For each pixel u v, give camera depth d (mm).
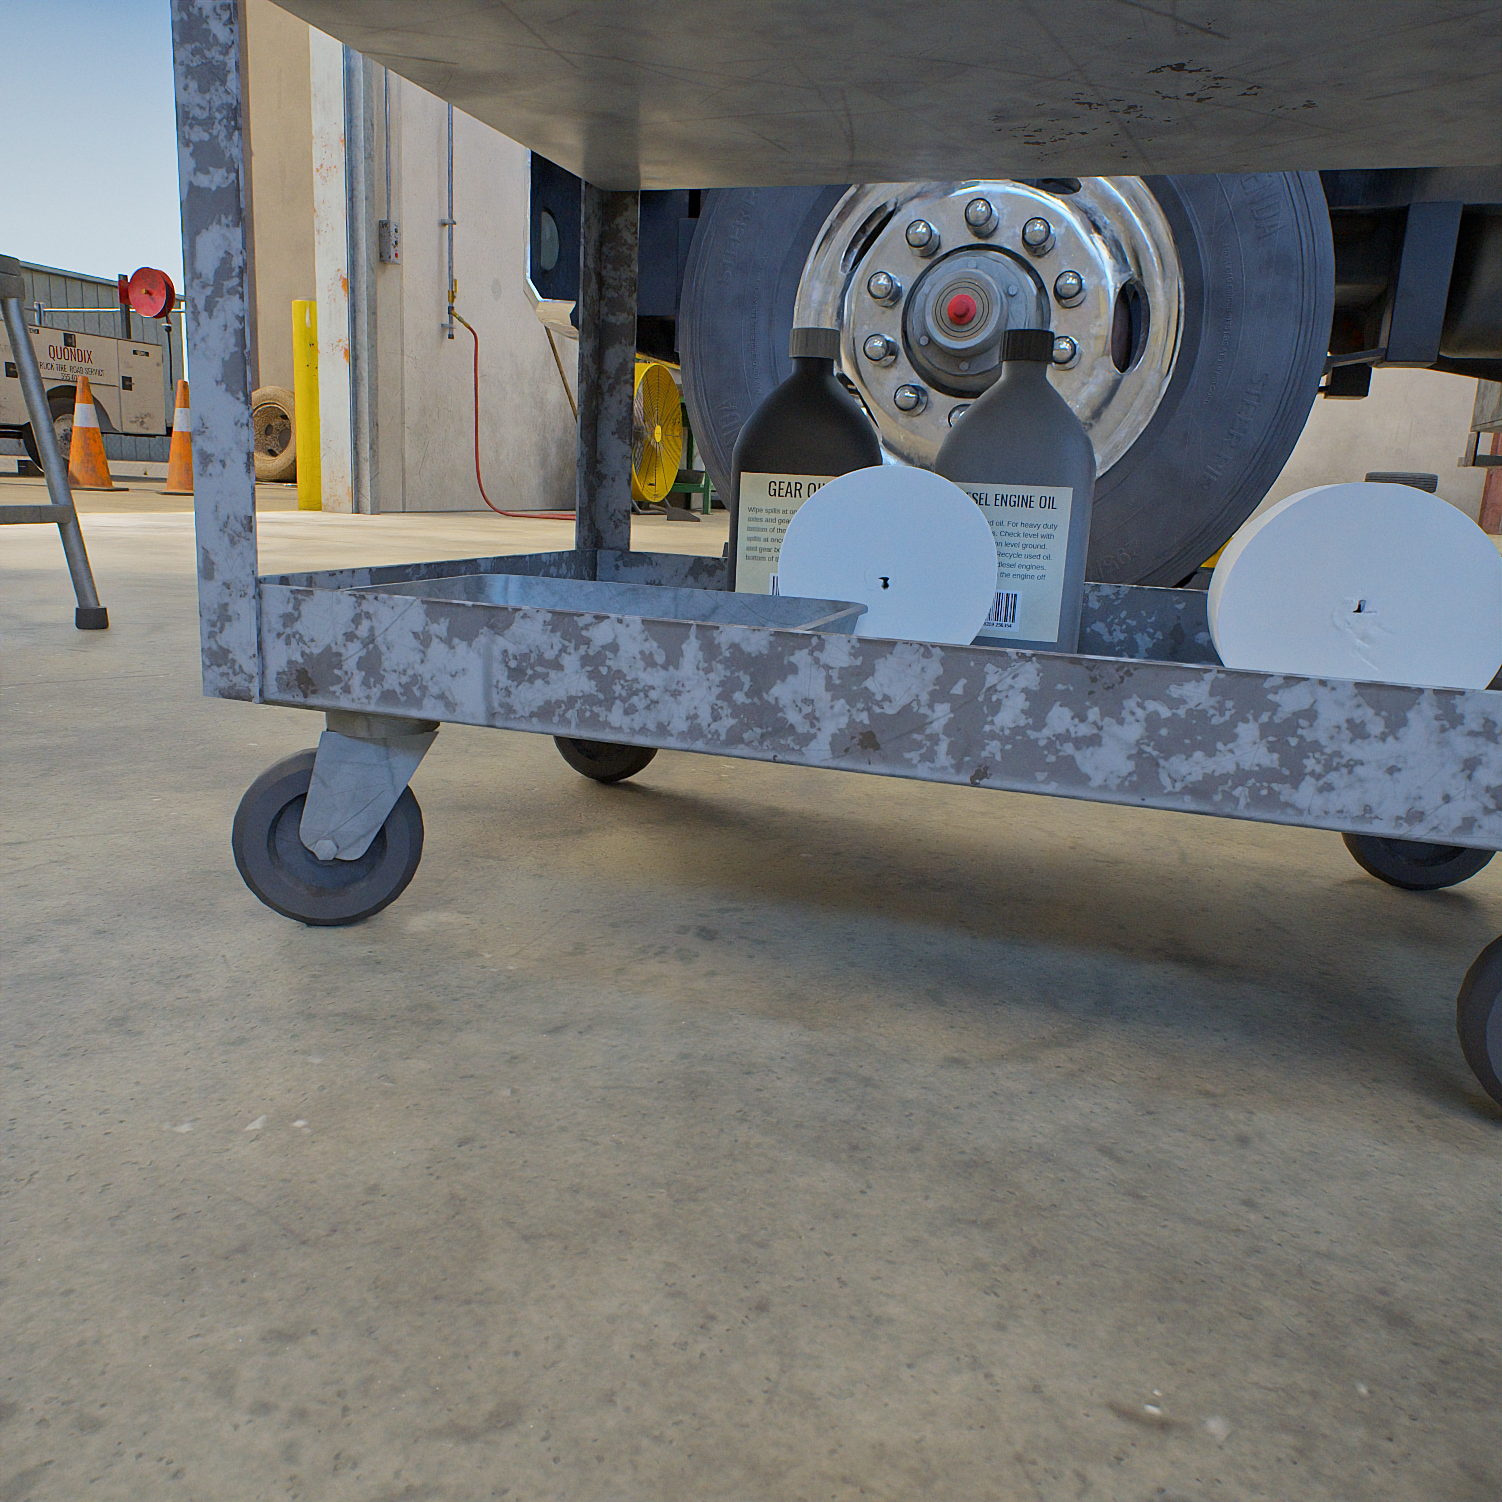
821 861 820
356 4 598
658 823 891
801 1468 313
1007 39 602
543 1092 496
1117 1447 325
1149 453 1780
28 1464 303
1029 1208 432
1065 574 807
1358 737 452
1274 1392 348
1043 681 486
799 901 739
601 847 827
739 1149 461
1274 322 1687
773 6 575
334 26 629
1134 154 790
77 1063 501
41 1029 529
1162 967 662
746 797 977
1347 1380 354
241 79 12568
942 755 504
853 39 612
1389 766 451
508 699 566
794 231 1884
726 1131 473
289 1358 343
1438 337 2232
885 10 573
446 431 6778
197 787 927
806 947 666
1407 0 533
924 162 834
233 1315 359
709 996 597
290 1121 465
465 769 1023
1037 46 609
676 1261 393
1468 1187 460
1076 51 613
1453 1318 384
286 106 12460
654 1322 364
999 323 1671
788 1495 304
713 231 1919
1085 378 1760
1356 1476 319
